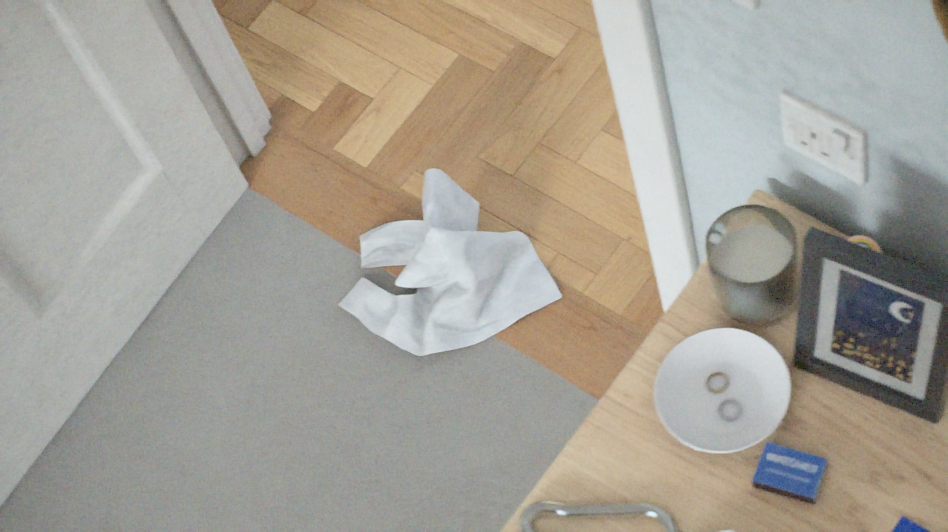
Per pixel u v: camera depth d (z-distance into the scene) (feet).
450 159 9.754
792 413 5.418
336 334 9.398
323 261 9.609
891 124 5.056
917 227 5.447
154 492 9.174
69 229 8.800
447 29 10.143
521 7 10.121
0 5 7.684
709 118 5.762
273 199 9.835
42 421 9.244
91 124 8.580
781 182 5.800
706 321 5.607
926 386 5.201
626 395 5.544
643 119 5.935
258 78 10.227
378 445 9.072
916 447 5.296
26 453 9.247
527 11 10.101
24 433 9.157
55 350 9.071
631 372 5.576
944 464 5.255
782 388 5.397
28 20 7.878
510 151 9.708
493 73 9.959
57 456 9.368
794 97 5.268
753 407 5.433
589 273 9.295
